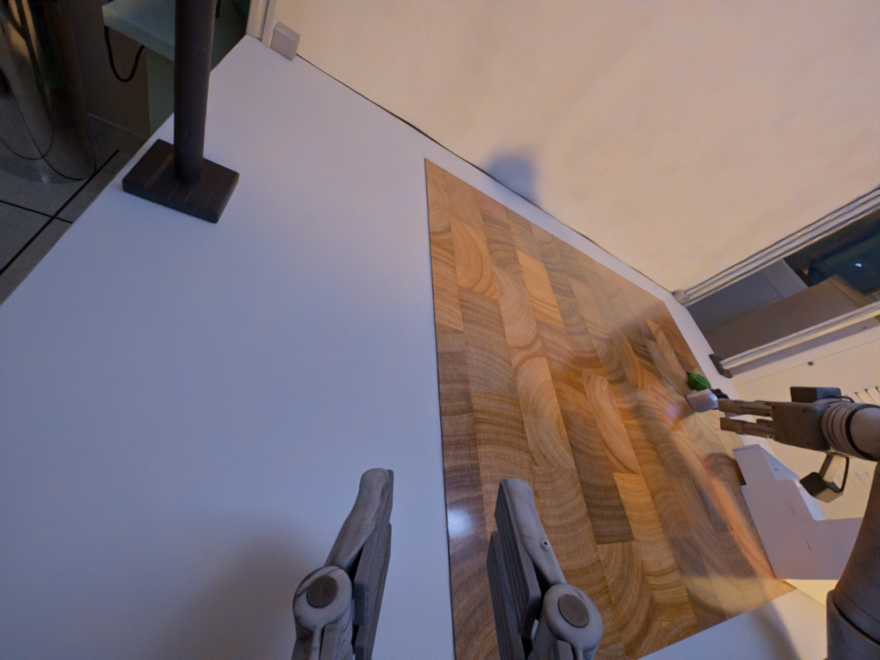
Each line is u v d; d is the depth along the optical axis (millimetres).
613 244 832
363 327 291
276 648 161
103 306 193
